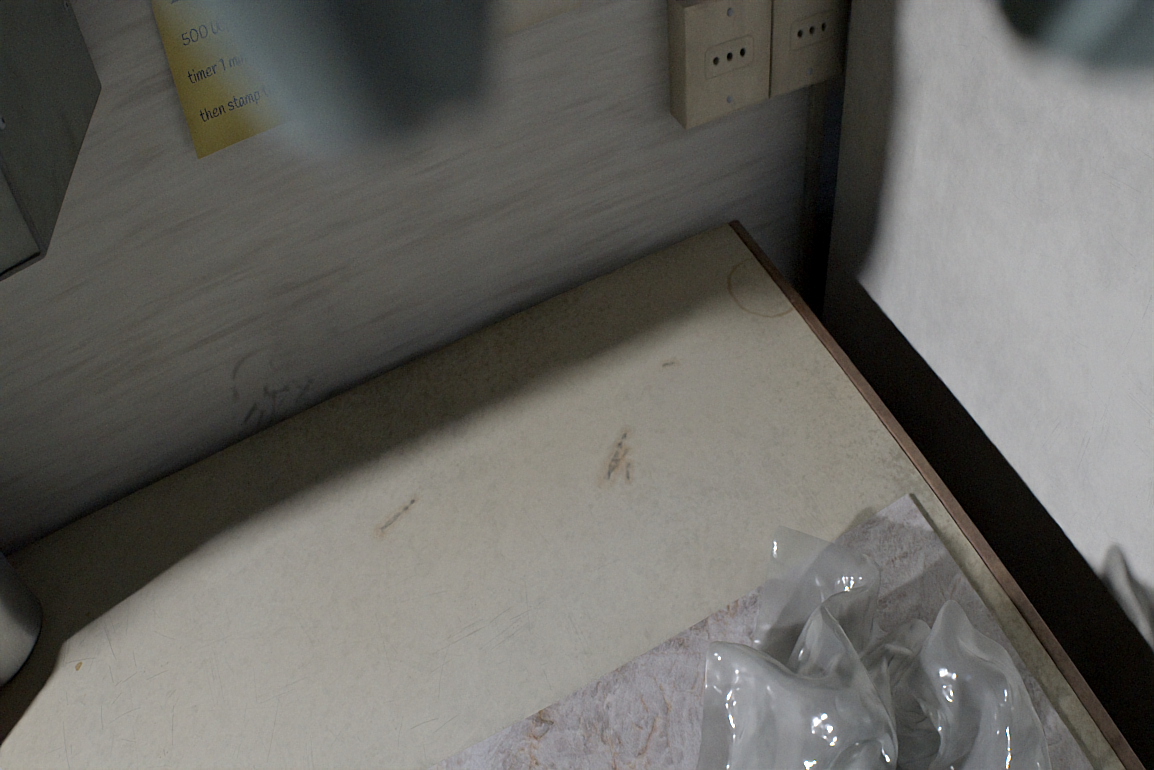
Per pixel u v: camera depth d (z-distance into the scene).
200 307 0.520
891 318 0.631
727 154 0.652
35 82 0.313
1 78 0.277
